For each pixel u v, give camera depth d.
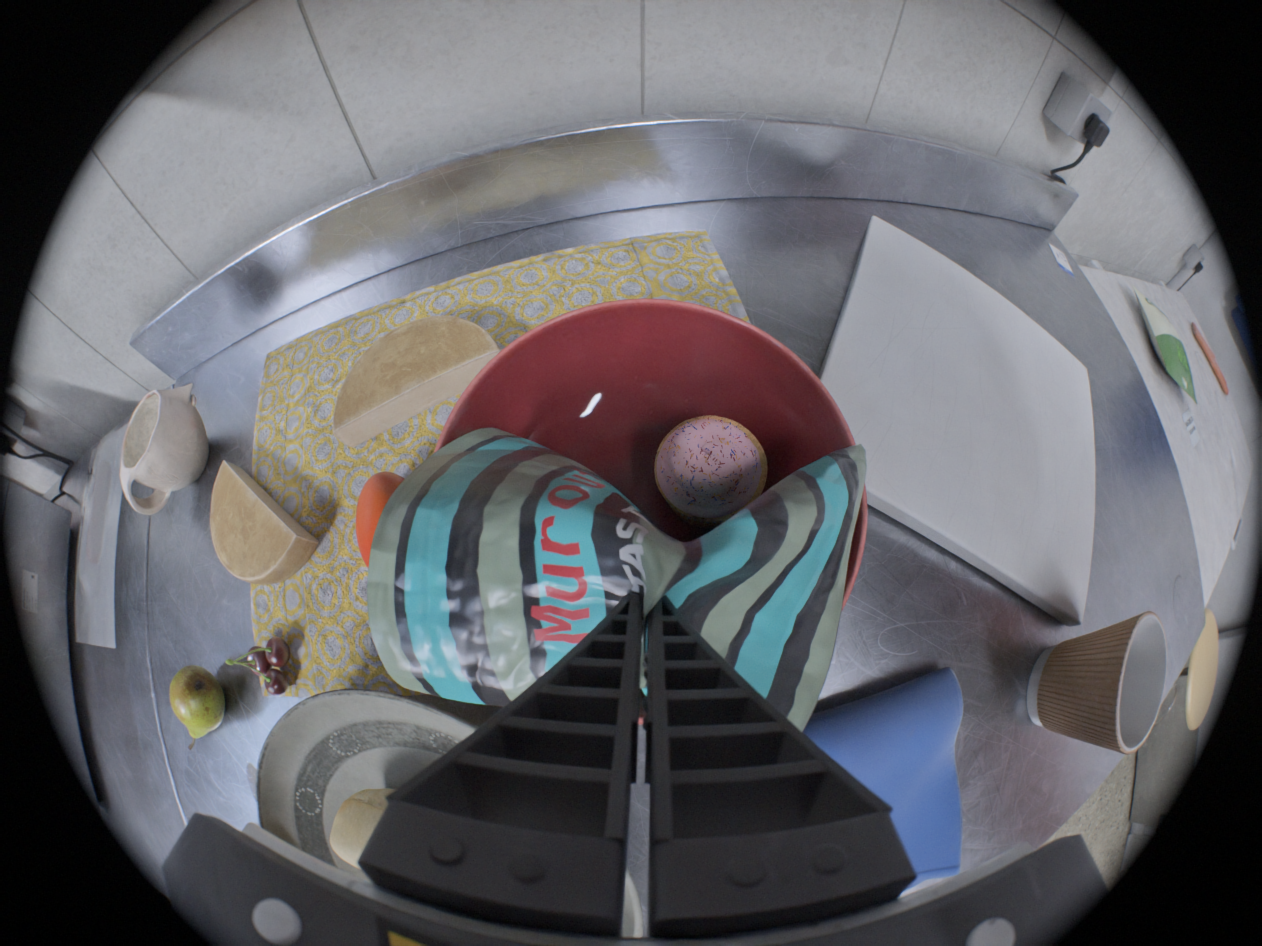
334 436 0.305
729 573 0.130
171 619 0.251
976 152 0.322
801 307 0.343
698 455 0.223
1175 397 0.345
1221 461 0.301
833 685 0.247
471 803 0.056
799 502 0.151
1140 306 0.381
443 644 0.143
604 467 0.281
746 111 0.320
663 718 0.068
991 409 0.287
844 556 0.177
